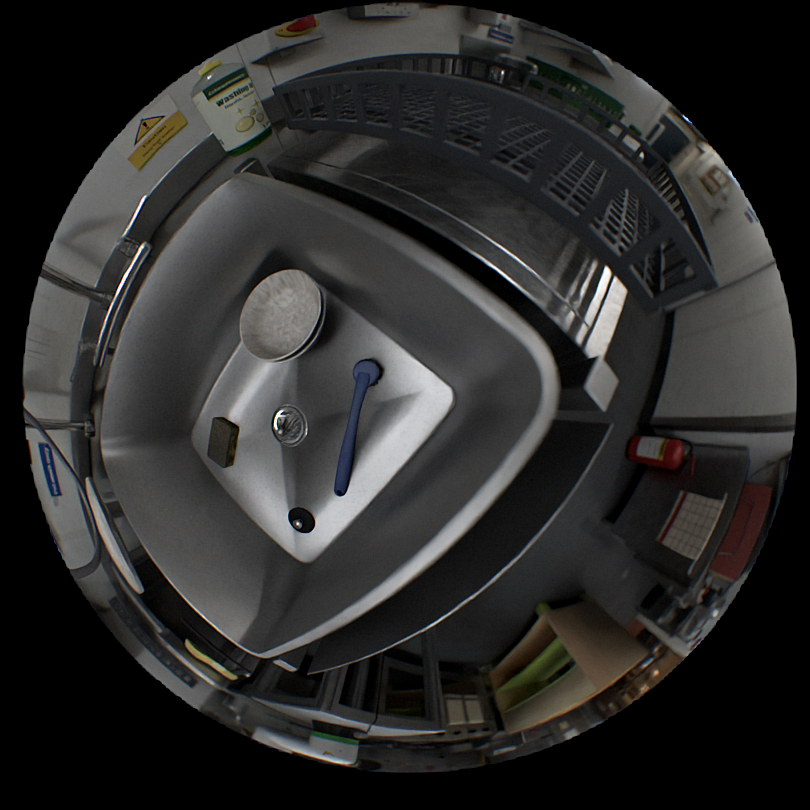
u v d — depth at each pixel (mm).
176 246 168
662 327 1068
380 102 158
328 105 113
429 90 166
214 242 226
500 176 141
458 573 208
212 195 161
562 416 1031
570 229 144
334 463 420
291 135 236
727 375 359
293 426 455
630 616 852
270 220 255
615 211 143
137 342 184
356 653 166
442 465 243
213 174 186
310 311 401
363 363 394
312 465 419
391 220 263
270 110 136
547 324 239
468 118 156
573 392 196
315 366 431
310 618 154
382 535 223
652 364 1048
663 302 114
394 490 346
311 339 383
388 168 240
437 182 237
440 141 134
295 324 405
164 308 210
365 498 415
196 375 359
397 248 148
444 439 321
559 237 232
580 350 227
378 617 227
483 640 926
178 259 186
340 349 433
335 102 157
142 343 196
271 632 174
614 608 897
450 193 236
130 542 288
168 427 333
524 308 249
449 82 61
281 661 146
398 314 284
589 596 877
